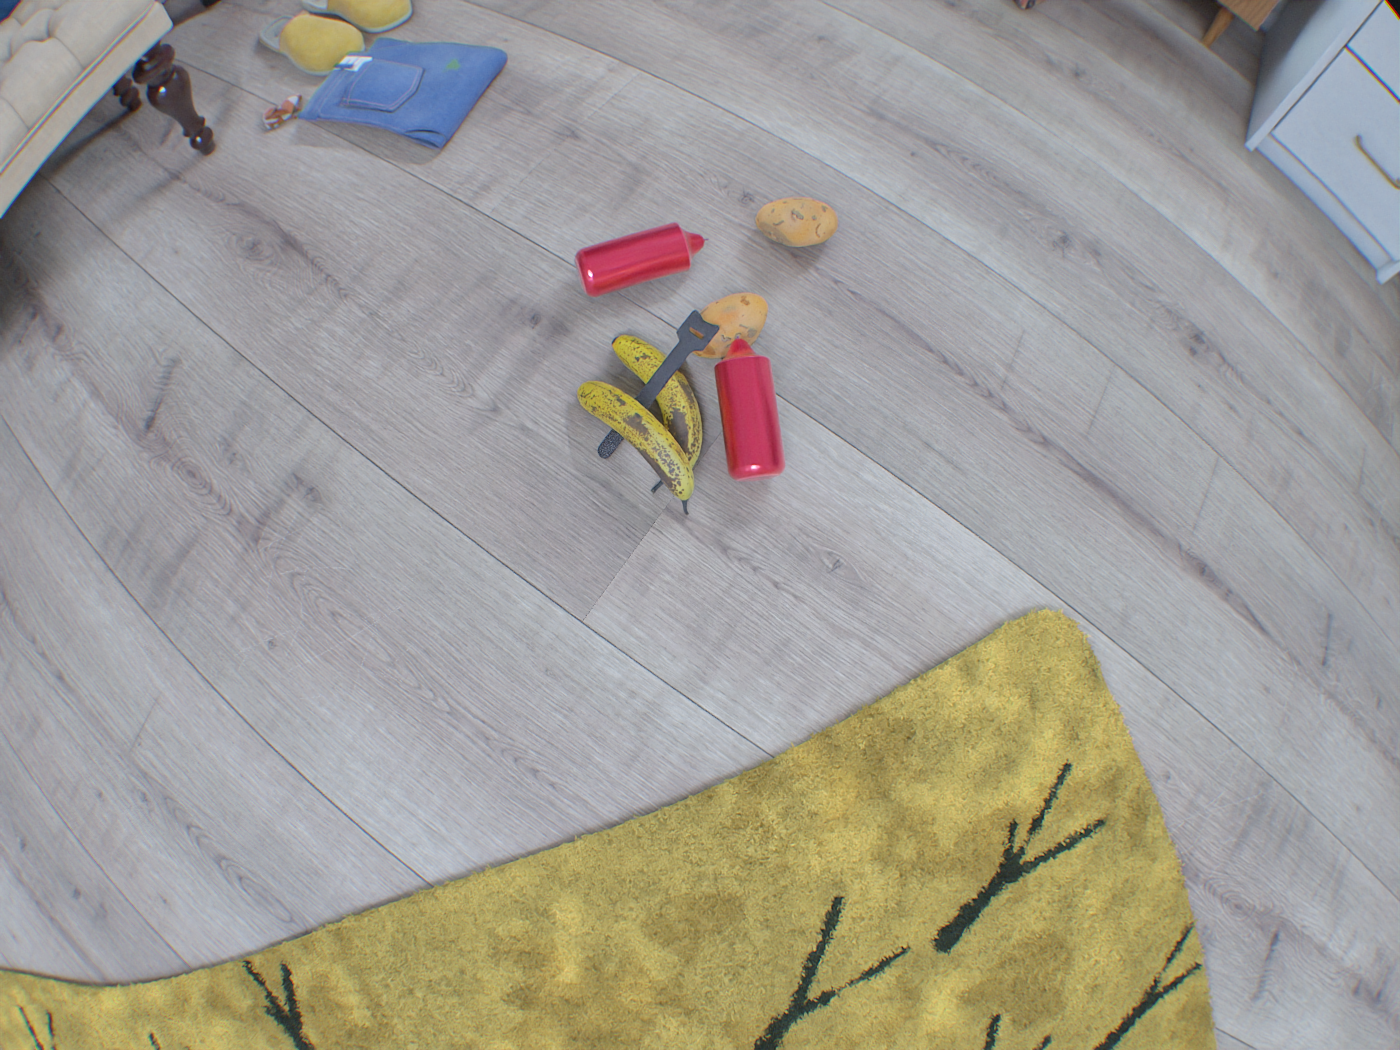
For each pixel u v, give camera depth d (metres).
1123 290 0.938
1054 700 0.808
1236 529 0.873
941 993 0.736
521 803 0.775
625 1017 0.718
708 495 0.850
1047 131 0.995
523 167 0.934
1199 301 0.945
